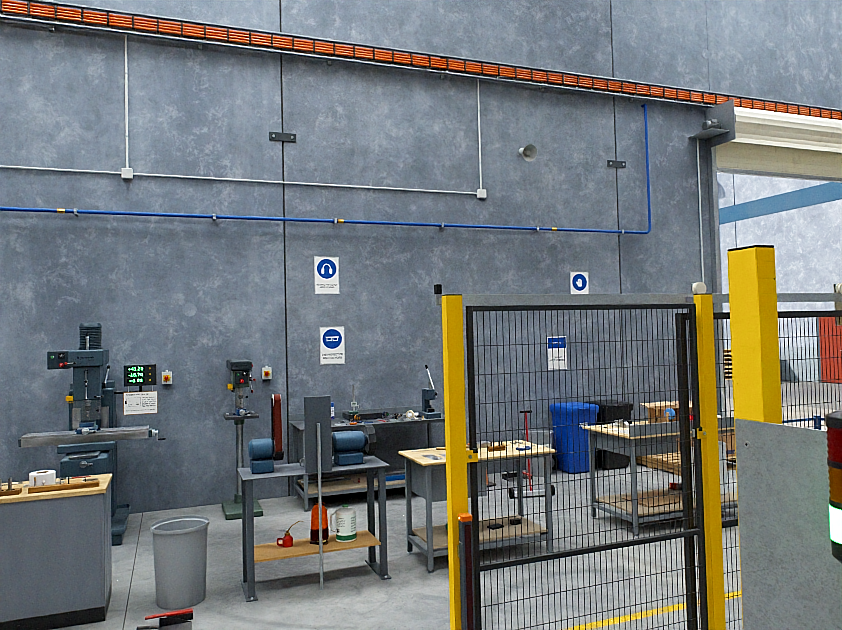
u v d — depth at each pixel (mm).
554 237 9118
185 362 7348
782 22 10841
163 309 7289
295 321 7801
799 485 986
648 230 9596
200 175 7486
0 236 6764
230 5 7683
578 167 9306
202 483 7359
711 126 9746
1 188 6784
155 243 7288
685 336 2689
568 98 9294
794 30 10931
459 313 2247
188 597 4585
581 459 8502
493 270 8762
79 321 6989
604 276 9387
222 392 7475
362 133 8191
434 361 8409
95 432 6003
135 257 7209
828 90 11159
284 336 7748
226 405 7484
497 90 8894
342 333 7995
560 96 9248
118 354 7110
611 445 6246
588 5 9480
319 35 8047
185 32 7492
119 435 6253
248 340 7600
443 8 8658
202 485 7358
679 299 2699
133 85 7274
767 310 1061
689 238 9963
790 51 10878
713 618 2581
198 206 7465
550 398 8991
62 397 6904
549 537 5508
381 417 7661
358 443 5148
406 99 8419
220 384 7471
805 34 11019
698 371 2640
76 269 6999
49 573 4294
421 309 8375
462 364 2243
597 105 9465
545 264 9050
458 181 8632
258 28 7787
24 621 4234
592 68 9460
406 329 8292
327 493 7095
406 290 8313
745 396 1082
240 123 7668
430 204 8478
